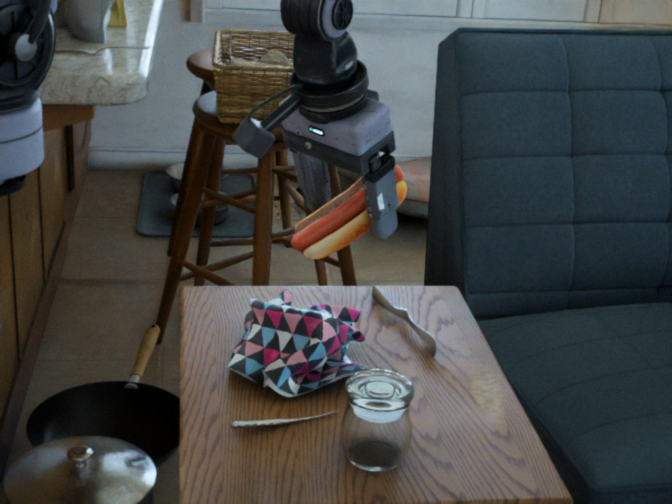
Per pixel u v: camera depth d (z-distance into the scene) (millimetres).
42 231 2649
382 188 986
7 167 638
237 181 3742
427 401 1177
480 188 1952
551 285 1976
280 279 3029
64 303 2813
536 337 1830
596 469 1487
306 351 1160
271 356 1200
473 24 3691
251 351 1203
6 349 2189
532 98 1955
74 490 1731
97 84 1375
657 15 3751
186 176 3001
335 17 890
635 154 1967
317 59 925
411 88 3794
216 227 3346
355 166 962
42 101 1376
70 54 1467
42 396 2390
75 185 3202
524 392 1712
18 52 606
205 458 1053
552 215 1955
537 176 1950
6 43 607
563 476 1548
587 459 1510
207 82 2789
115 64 1431
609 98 1964
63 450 1829
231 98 2238
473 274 1964
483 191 1949
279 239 2715
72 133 3128
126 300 2851
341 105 936
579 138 1962
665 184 1973
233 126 2284
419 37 3726
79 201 3488
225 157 3809
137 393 2283
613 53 1994
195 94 3718
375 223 1009
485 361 1268
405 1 3635
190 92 3713
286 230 2411
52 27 641
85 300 2836
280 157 3057
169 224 3345
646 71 1992
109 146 3756
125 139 3753
